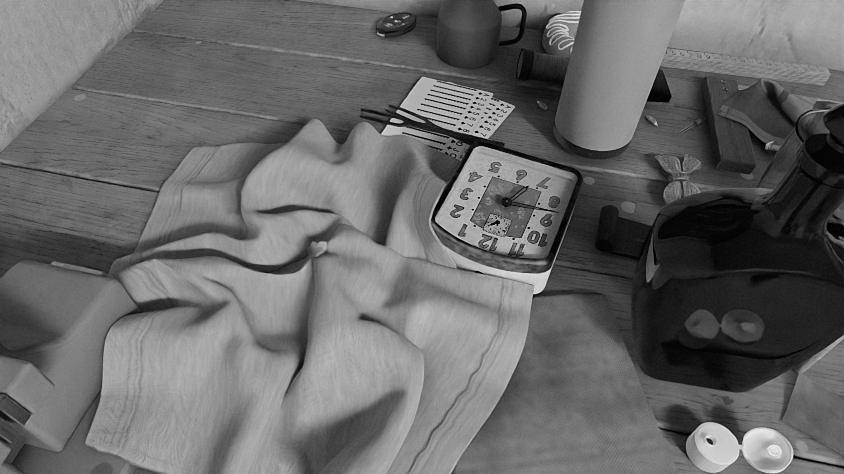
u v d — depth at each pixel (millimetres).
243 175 542
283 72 663
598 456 367
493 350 402
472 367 401
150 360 379
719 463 355
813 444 381
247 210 451
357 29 726
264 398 362
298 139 511
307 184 486
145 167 555
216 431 373
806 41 671
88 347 364
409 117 600
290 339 416
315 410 377
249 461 343
